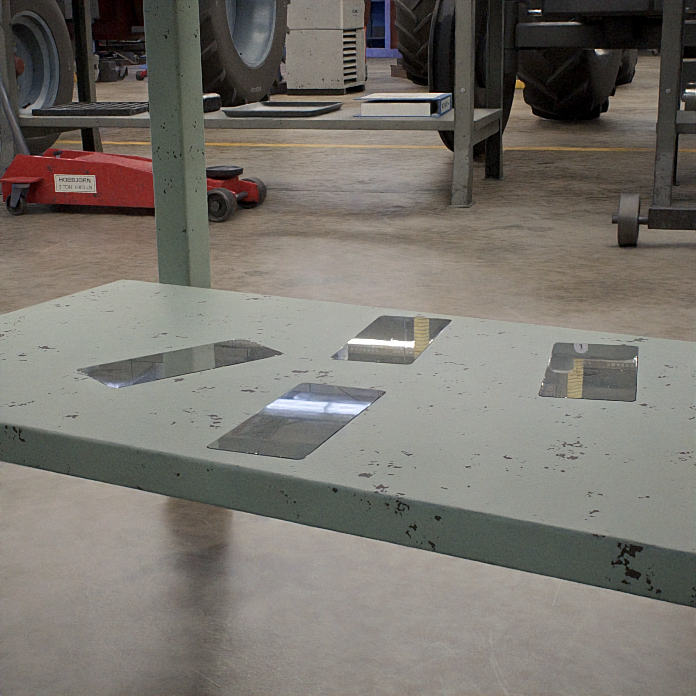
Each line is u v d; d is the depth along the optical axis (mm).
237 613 1138
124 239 3111
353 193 3870
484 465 742
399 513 696
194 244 1346
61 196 3525
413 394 885
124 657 1062
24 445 832
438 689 1004
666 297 2380
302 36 8803
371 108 3788
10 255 2919
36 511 1383
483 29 4731
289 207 3601
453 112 3912
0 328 1096
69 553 1272
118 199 3478
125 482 794
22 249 2994
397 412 845
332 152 5074
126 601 1165
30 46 5099
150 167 3503
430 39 4475
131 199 3467
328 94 8880
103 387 914
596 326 2167
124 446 788
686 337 2083
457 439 789
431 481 718
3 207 3686
